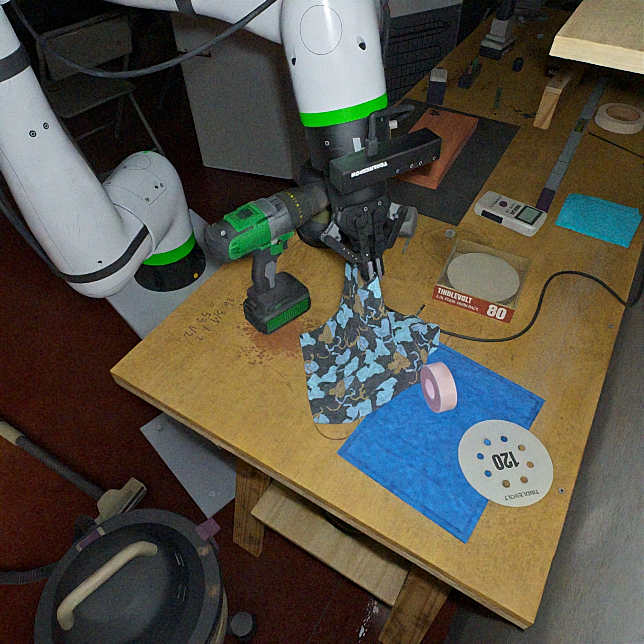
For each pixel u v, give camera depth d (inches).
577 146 45.44
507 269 34.88
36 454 62.01
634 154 46.05
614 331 32.36
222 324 32.93
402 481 25.68
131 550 34.78
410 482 25.64
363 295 27.42
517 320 33.02
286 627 50.85
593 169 44.61
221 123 97.49
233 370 30.51
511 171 44.47
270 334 32.33
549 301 34.12
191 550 41.09
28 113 24.13
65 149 26.39
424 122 47.93
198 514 58.36
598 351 31.30
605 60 17.95
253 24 24.64
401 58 74.23
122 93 91.47
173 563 37.59
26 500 59.56
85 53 81.05
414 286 35.14
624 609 15.17
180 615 37.07
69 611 32.69
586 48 18.01
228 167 104.45
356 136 21.51
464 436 27.24
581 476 27.01
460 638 41.59
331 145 21.86
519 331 32.40
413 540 23.95
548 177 43.83
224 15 24.87
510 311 32.00
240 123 96.08
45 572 53.27
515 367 30.54
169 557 37.57
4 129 23.94
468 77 55.00
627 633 14.32
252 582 53.59
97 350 74.26
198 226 45.92
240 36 84.26
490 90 54.84
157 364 30.84
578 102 52.90
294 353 31.34
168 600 35.77
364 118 21.24
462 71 58.04
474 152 46.28
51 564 53.79
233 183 102.30
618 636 14.77
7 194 100.23
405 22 70.85
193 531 42.38
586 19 19.24
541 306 33.82
